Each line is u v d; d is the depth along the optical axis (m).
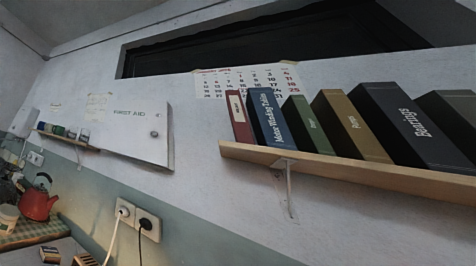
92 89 1.281
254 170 0.508
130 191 0.695
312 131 0.375
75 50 1.923
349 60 0.515
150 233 0.549
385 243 0.338
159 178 0.656
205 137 0.637
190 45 1.108
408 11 0.558
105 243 0.645
